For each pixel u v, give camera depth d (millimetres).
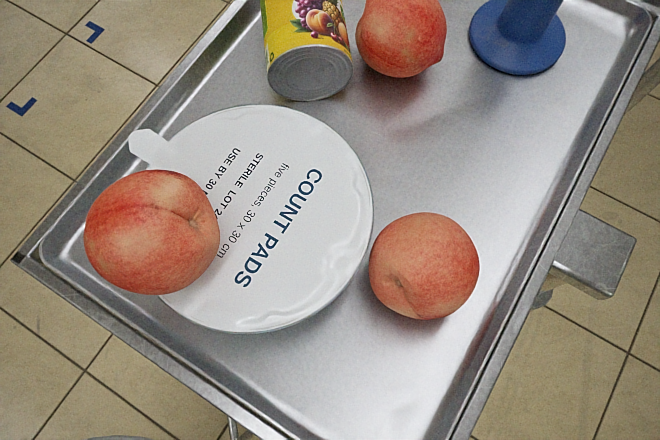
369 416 345
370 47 393
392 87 439
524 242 387
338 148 358
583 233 384
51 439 1219
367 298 374
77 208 390
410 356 359
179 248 266
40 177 1469
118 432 1222
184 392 1252
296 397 351
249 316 317
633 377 1249
